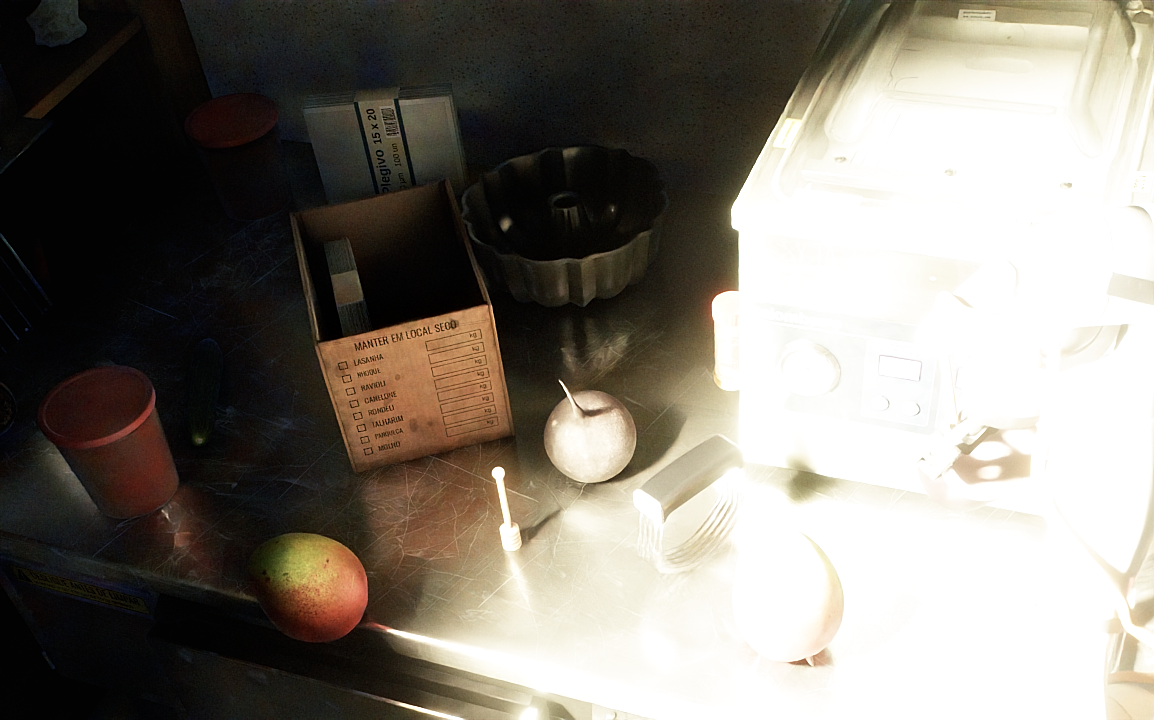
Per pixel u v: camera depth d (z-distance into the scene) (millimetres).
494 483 1498
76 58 1881
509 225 1770
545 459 1514
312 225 1565
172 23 2015
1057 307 807
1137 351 817
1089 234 788
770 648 1254
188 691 1548
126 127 2128
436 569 1424
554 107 1925
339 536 1470
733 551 1397
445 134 1796
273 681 1450
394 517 1480
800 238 1214
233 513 1511
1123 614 816
